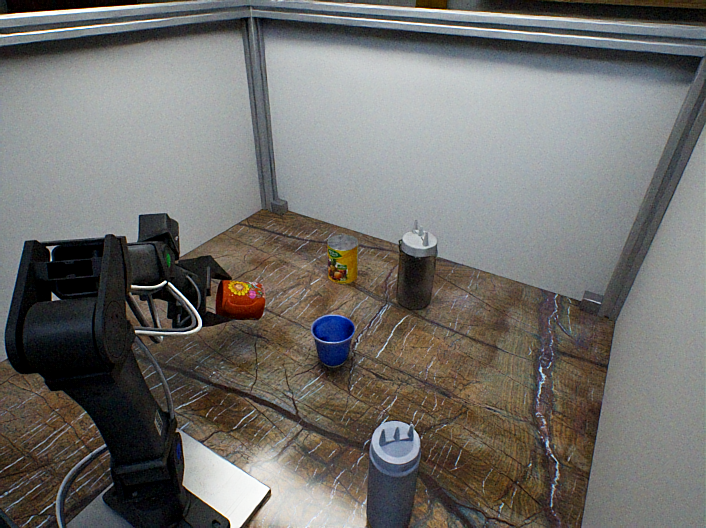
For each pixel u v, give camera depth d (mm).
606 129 892
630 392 637
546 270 1102
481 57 946
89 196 956
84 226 967
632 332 780
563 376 894
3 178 809
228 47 1156
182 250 1227
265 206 1457
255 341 962
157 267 618
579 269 1058
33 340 384
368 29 1042
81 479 703
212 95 1158
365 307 1062
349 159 1244
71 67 851
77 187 929
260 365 905
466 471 724
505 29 872
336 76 1142
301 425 790
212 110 1172
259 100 1256
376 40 1044
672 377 469
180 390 850
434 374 893
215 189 1265
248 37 1184
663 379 499
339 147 1242
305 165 1336
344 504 677
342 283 1135
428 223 1212
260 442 761
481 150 1042
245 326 1000
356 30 1058
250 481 693
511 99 956
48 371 405
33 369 406
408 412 817
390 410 820
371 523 643
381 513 609
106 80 915
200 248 1266
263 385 863
